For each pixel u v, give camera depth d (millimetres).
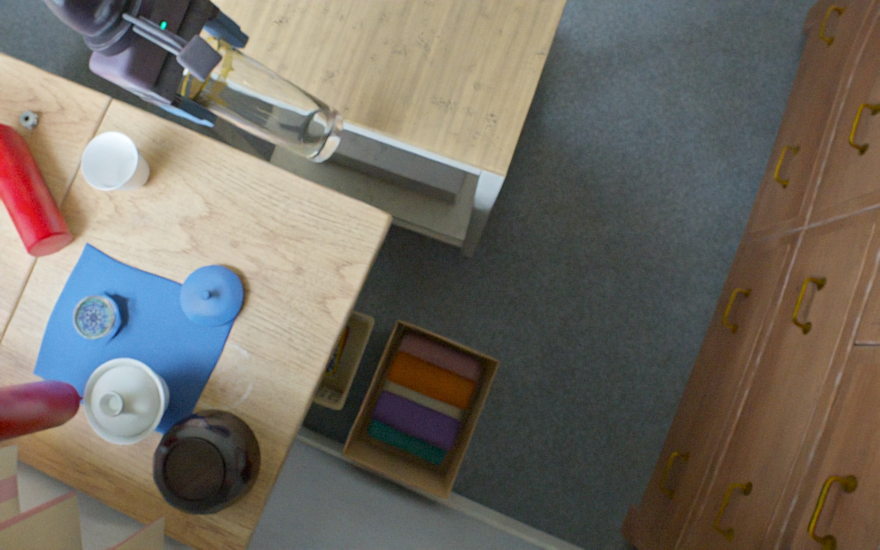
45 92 709
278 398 672
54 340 678
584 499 1394
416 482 1226
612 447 1406
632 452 1404
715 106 1486
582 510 1392
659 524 1176
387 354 1306
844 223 969
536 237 1456
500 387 1421
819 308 944
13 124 706
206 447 616
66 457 666
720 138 1478
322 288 684
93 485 663
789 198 1200
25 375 675
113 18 401
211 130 994
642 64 1497
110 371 608
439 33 672
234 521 659
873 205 906
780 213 1215
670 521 1138
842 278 911
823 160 1121
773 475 882
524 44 670
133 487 663
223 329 679
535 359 1427
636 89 1491
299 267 686
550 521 1390
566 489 1397
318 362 676
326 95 665
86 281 685
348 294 683
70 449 667
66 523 495
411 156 1219
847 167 1018
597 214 1461
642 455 1404
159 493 662
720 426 1107
